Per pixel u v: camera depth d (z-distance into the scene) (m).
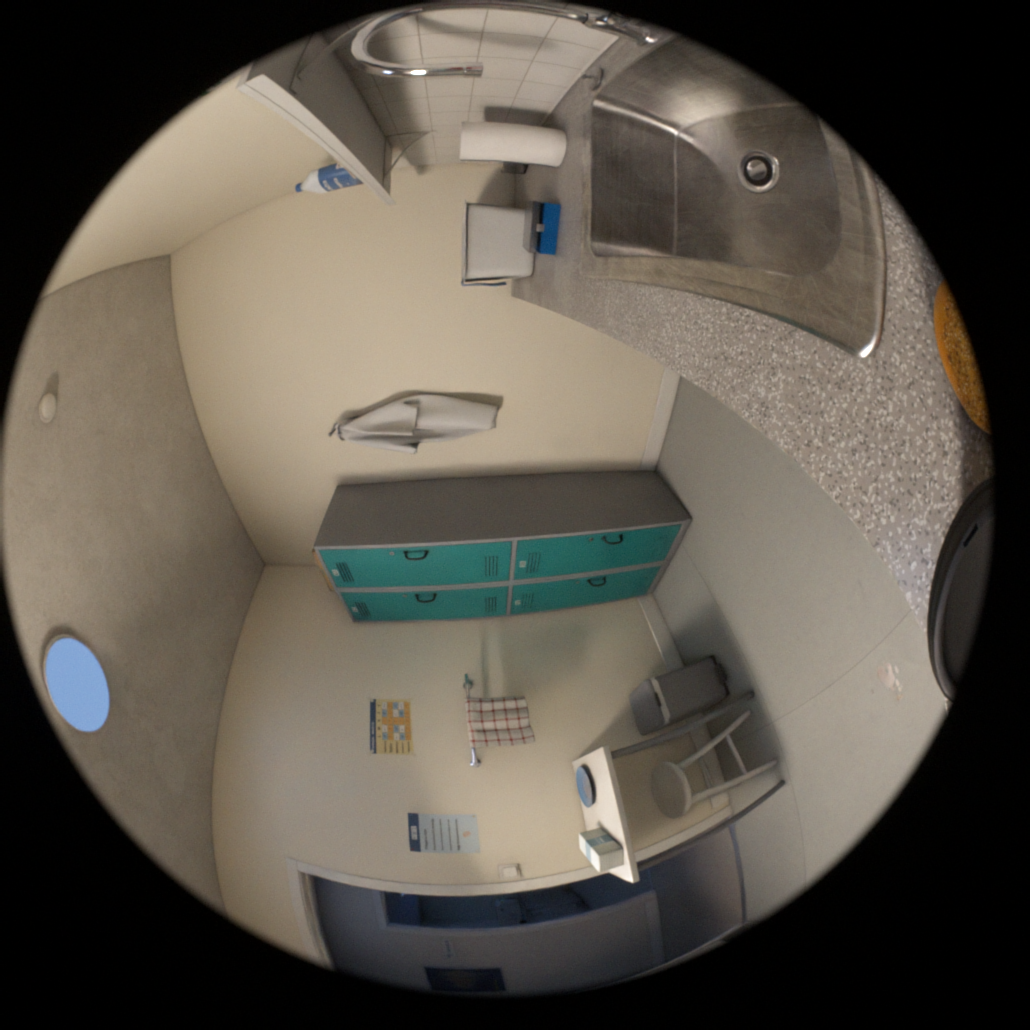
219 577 1.378
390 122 0.372
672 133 0.229
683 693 1.085
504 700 1.255
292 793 0.822
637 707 1.194
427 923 1.501
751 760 0.746
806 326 0.119
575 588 1.651
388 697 1.349
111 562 0.567
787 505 0.847
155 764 0.376
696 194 0.288
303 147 0.371
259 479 1.526
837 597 0.577
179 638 0.919
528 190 0.686
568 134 0.337
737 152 0.150
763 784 0.604
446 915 1.811
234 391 1.196
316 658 1.460
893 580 0.347
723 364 0.220
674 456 1.595
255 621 1.567
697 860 0.667
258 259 0.845
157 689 0.639
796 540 0.799
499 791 1.003
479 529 1.389
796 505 0.801
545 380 1.427
